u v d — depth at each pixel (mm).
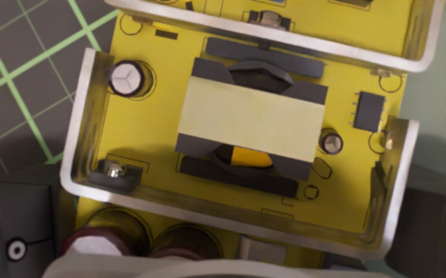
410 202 176
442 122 206
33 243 177
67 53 207
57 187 186
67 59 207
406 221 177
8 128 208
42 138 208
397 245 181
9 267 174
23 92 208
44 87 208
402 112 206
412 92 206
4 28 207
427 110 206
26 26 207
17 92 208
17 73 208
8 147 209
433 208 172
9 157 209
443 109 206
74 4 206
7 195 171
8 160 209
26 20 207
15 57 208
